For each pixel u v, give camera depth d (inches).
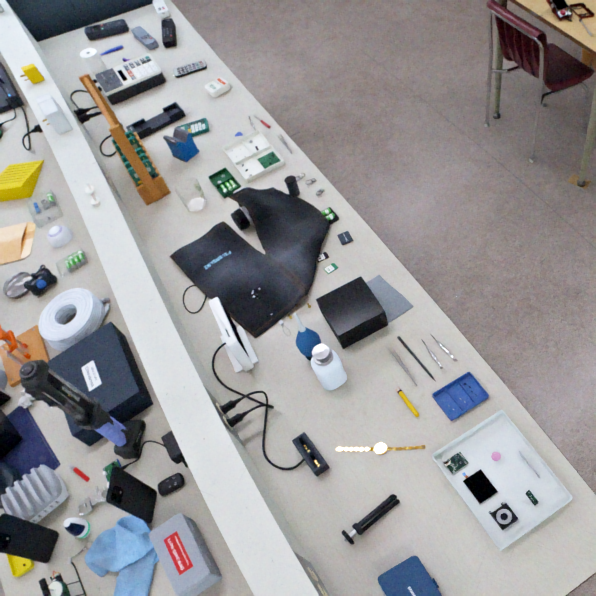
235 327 46.81
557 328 83.96
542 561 40.72
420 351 47.39
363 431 44.55
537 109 87.65
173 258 51.14
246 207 49.38
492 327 83.91
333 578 40.11
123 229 47.59
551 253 89.75
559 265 88.76
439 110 105.23
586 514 42.07
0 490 40.14
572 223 92.54
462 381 46.21
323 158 99.47
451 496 42.56
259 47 116.78
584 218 93.08
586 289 86.93
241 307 49.15
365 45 116.08
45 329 46.18
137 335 42.73
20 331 48.81
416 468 43.39
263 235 51.44
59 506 41.85
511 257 89.30
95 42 68.60
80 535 40.19
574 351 82.42
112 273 45.45
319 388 46.03
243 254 51.73
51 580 38.01
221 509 37.11
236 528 36.62
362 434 44.45
